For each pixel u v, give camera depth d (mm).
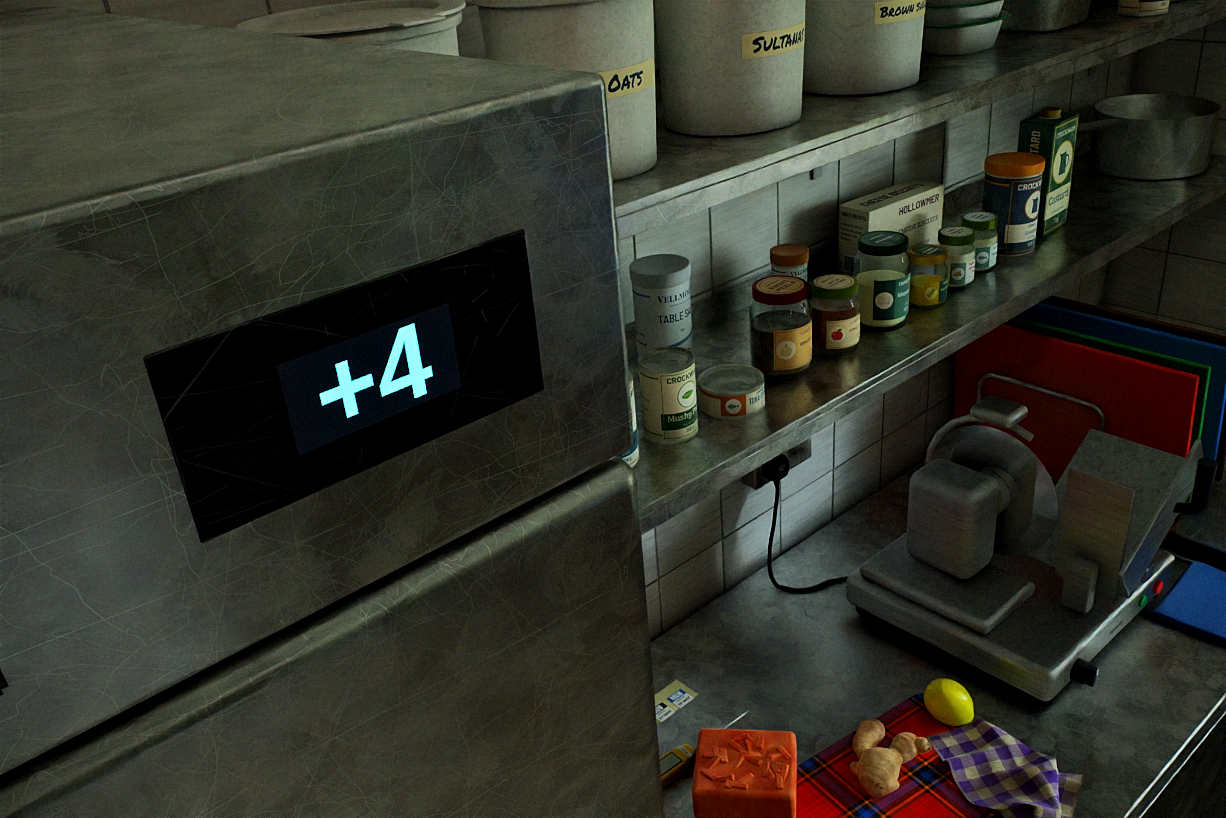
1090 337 1915
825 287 1446
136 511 346
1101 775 1433
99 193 313
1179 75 2243
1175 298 2421
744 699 1614
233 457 362
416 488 419
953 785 1436
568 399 460
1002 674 1564
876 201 1686
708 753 1446
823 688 1622
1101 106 2162
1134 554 1531
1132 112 2195
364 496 404
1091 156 2143
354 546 408
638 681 549
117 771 365
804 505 1955
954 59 1511
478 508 444
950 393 2194
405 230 381
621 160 1084
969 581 1660
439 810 478
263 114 399
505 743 494
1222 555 1798
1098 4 1815
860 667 1656
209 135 373
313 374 372
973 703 1569
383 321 385
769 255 1669
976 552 1632
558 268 434
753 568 1905
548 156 413
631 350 1519
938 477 1633
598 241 444
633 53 1047
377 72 462
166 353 336
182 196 325
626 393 483
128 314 325
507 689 484
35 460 320
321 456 385
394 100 402
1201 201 1989
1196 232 2334
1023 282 1659
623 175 1093
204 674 389
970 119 1935
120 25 716
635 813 583
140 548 351
